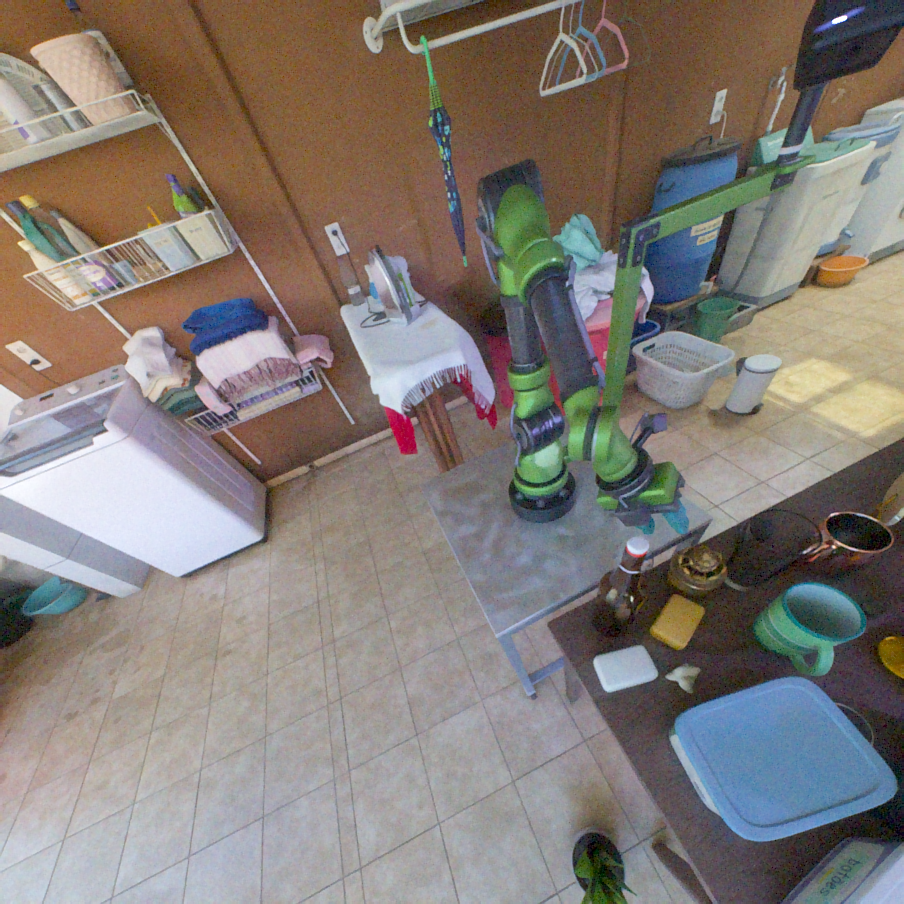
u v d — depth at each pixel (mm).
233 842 1167
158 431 1624
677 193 1882
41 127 1060
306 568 1910
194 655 1701
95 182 1298
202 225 1313
